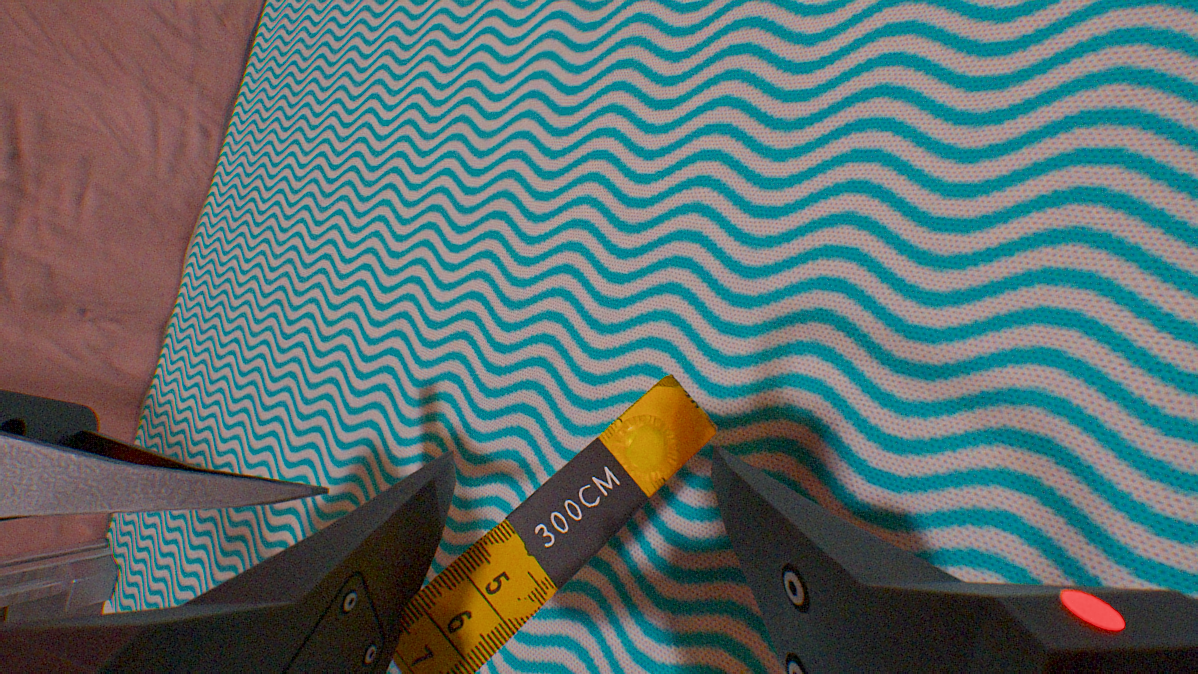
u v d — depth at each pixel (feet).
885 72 0.572
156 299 1.787
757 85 0.660
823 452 0.539
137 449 0.385
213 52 1.790
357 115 1.287
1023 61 0.499
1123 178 0.442
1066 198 0.462
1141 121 0.442
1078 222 0.454
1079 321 0.442
